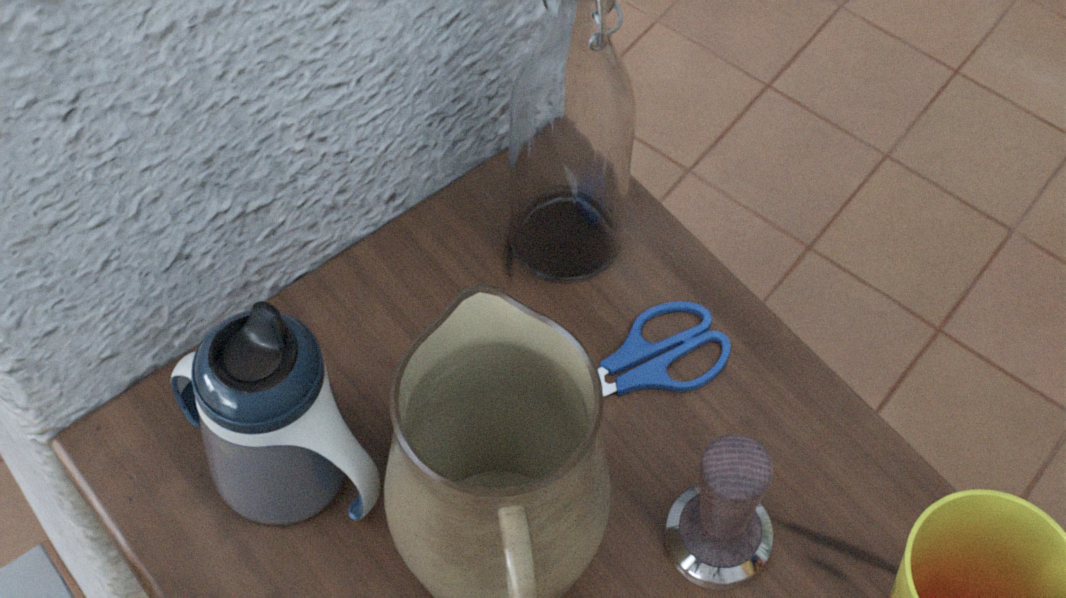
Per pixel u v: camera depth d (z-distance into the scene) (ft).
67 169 2.454
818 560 2.749
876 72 7.603
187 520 2.790
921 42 7.720
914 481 2.840
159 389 2.947
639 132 7.377
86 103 2.384
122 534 2.775
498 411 2.720
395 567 2.739
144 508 2.803
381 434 2.893
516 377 2.598
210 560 2.745
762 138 7.359
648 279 3.098
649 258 3.128
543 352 2.454
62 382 2.821
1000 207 7.125
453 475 2.794
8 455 4.418
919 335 6.722
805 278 6.893
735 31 7.759
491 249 3.139
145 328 2.882
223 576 2.728
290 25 2.584
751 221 7.075
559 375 2.490
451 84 3.022
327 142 2.875
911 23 7.795
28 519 6.202
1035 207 7.127
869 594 2.712
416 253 3.133
